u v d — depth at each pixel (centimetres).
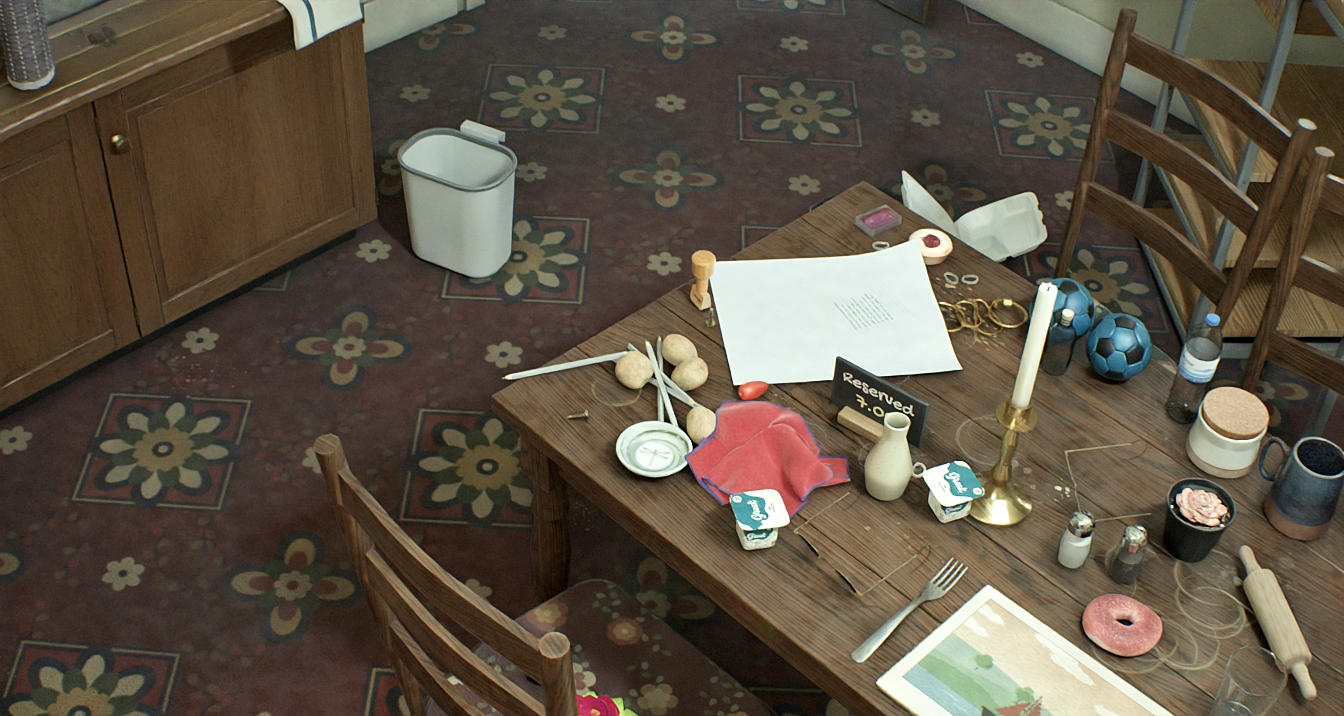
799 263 240.6
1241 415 208.8
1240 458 209.2
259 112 311.7
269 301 342.6
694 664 221.1
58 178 284.7
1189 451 213.5
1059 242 370.0
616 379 220.5
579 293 348.7
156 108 293.2
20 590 280.8
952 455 212.5
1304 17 287.8
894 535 201.8
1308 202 232.4
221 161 311.2
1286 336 245.5
